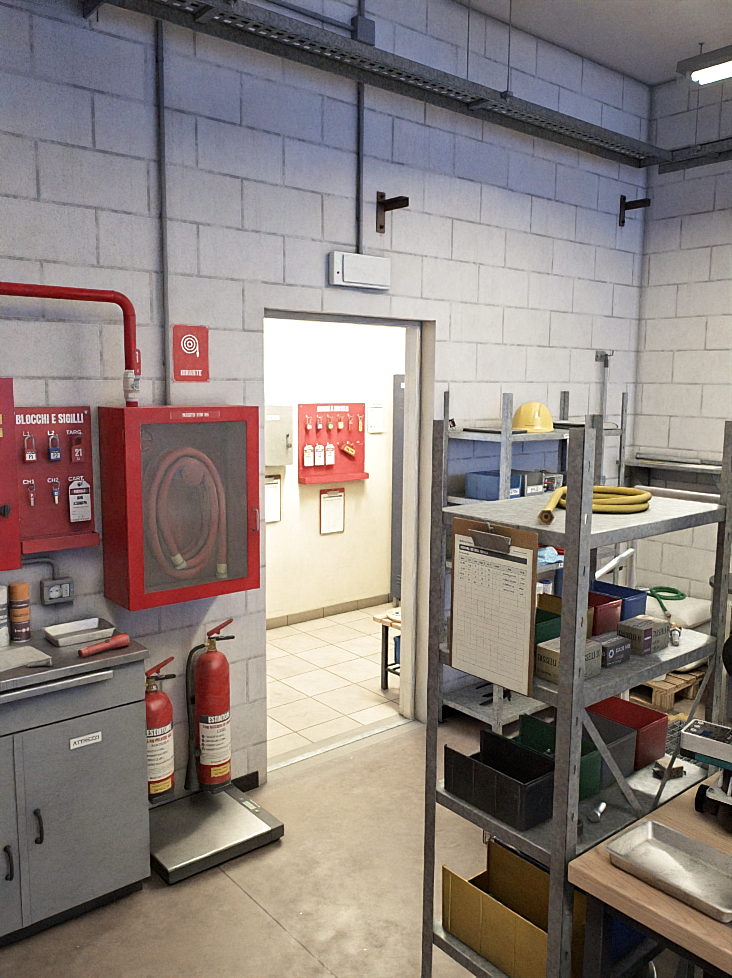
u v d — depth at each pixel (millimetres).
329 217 3526
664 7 3900
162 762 3083
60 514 2904
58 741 2571
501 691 3978
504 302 4306
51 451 2823
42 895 2592
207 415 2983
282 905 2796
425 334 4064
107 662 2626
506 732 4190
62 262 2826
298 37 3043
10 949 2568
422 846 3158
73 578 2972
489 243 4184
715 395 4786
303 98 3378
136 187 2965
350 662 5202
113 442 2873
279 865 3026
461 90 3441
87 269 2884
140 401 3064
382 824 3312
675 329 4947
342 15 3457
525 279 4394
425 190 3864
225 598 3398
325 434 5991
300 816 3366
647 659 1785
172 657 3149
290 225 3404
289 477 5843
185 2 2768
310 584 6071
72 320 2869
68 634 2855
